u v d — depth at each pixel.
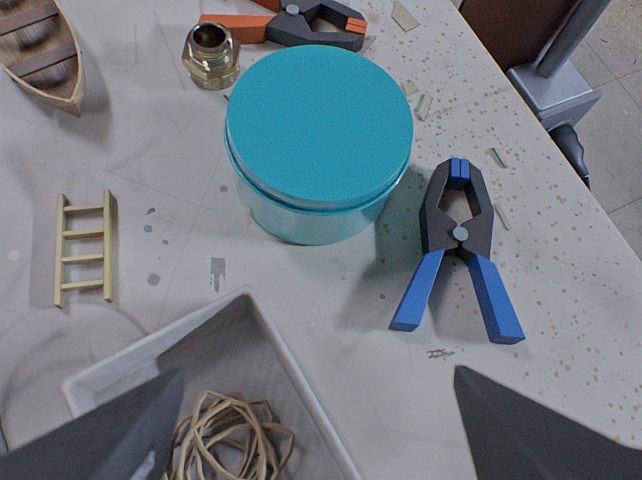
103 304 0.222
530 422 0.092
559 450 0.082
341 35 0.280
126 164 0.249
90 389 0.201
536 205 0.265
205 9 0.292
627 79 1.372
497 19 0.415
